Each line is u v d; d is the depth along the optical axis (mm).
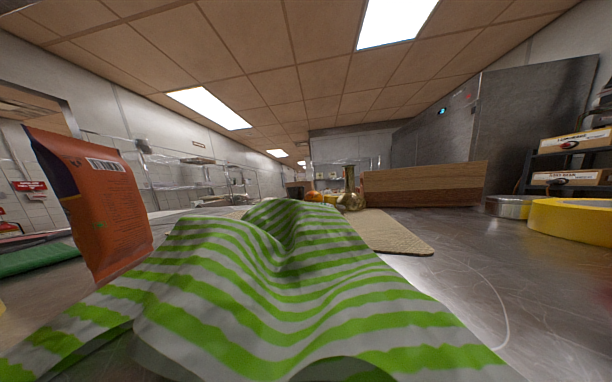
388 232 203
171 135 1943
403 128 2045
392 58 1377
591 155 1000
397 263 134
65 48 1070
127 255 166
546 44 1174
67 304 112
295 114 2346
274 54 1245
